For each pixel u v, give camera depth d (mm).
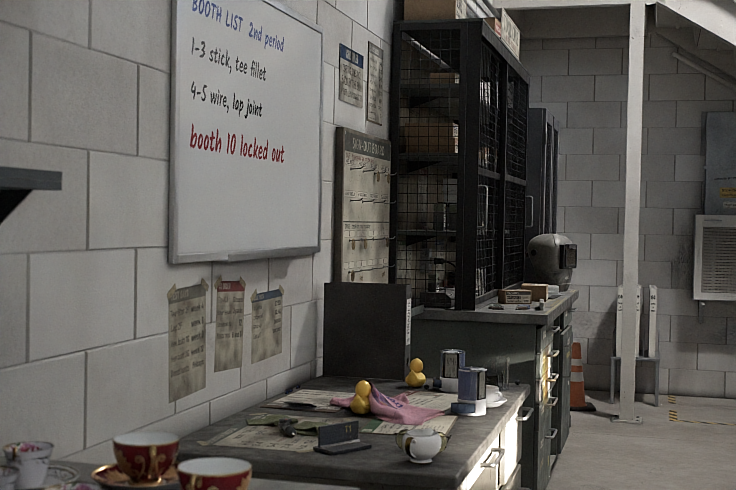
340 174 3670
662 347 7894
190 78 2506
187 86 2491
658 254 7886
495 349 4284
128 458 1448
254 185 2920
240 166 2819
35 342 1929
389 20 4356
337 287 3474
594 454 5809
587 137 8006
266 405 2920
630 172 6757
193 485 1260
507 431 3050
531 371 4247
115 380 2219
